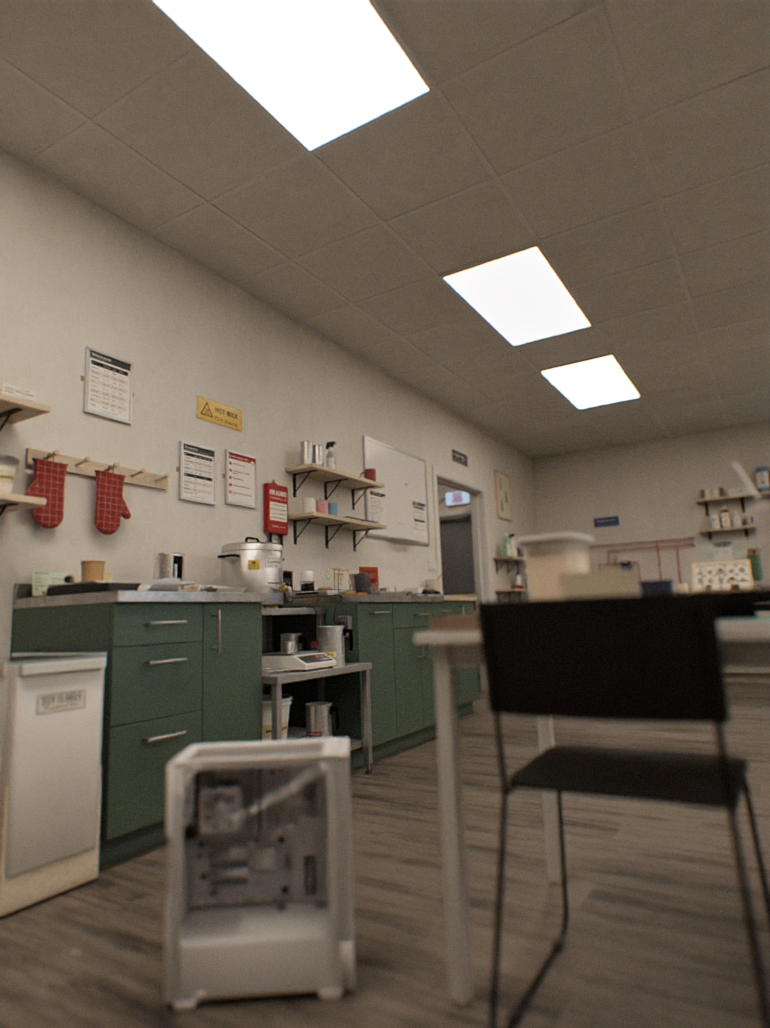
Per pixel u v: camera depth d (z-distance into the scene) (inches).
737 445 282.05
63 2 80.69
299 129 102.35
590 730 164.03
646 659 42.90
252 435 149.26
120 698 85.13
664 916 64.20
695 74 95.20
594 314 171.58
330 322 170.54
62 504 104.28
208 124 101.29
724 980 52.90
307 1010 50.94
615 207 126.10
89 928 66.19
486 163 112.18
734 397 244.94
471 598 203.51
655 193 122.03
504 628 48.14
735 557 277.04
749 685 241.98
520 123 103.49
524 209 125.67
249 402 149.66
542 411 253.38
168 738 90.90
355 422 188.16
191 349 135.94
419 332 178.23
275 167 111.26
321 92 95.32
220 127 102.00
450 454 243.06
